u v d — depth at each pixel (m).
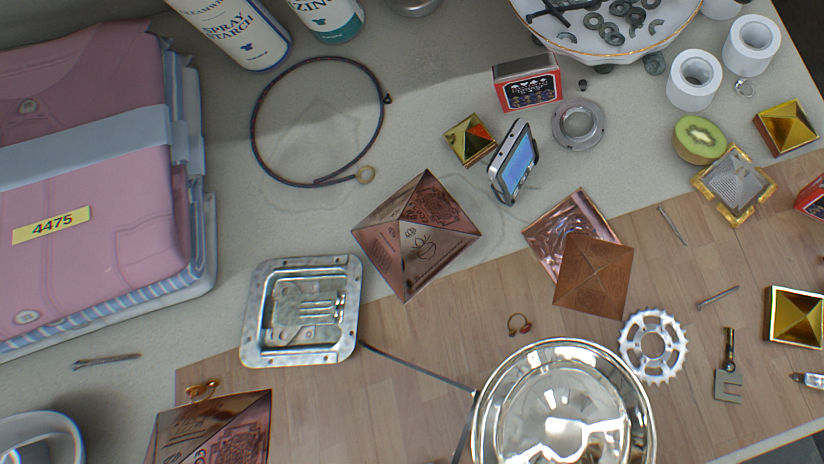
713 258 0.668
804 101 0.741
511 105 0.712
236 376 0.625
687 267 0.664
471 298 0.653
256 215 0.691
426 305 0.651
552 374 0.553
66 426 0.592
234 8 0.655
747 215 0.672
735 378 0.613
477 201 0.695
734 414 0.609
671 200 0.693
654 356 0.630
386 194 0.699
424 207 0.654
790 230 0.679
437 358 0.630
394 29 0.784
